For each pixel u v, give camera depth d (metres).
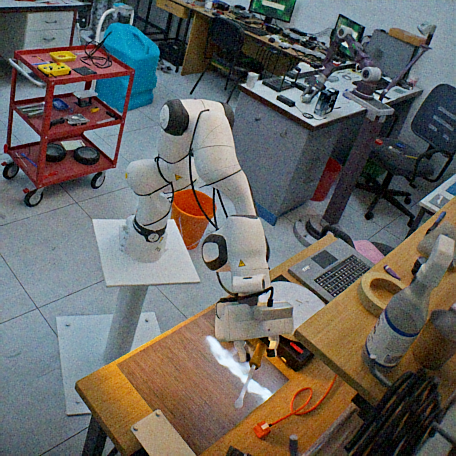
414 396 0.381
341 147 3.965
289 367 1.302
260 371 1.275
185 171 1.606
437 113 3.499
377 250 2.260
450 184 2.505
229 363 1.284
